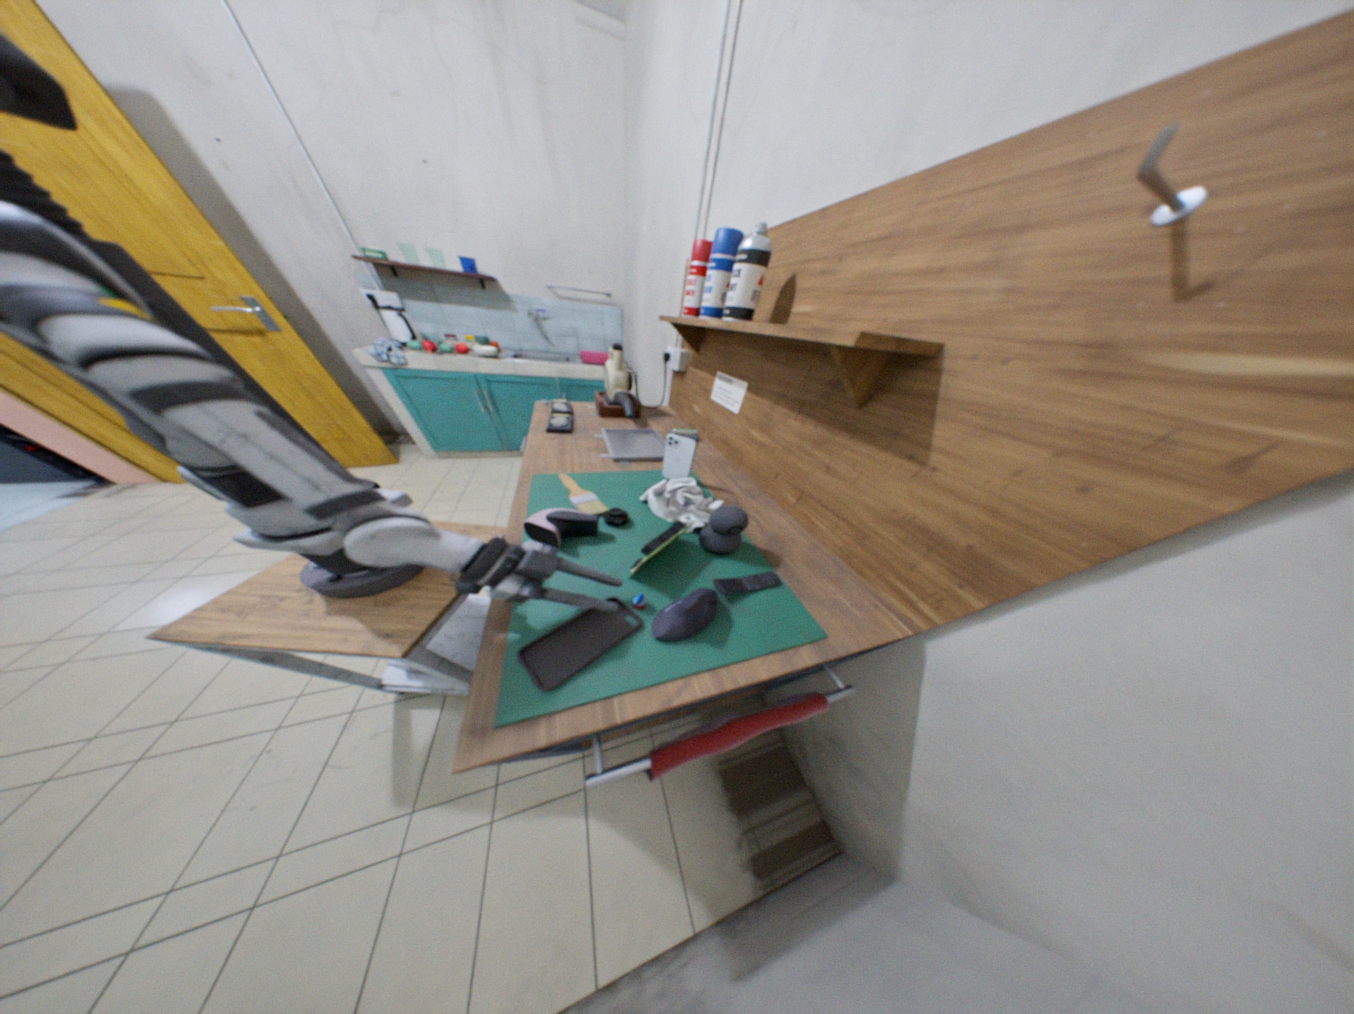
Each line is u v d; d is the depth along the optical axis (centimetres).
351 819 67.0
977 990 34.7
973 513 35.6
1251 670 22.3
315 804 68.3
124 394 17.9
